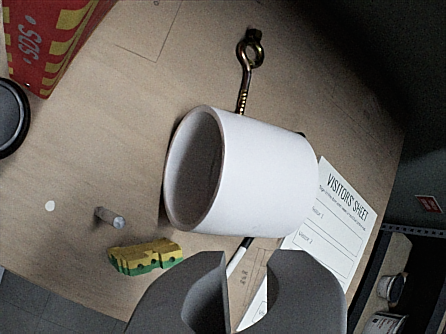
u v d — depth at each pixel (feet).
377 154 2.068
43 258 1.076
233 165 0.975
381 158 2.095
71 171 1.136
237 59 1.491
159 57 1.301
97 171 1.186
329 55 1.821
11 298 3.405
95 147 1.181
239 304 1.510
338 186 1.819
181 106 1.355
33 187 1.064
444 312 3.143
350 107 1.912
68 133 1.128
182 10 1.347
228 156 0.969
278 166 1.061
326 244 1.778
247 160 1.001
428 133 2.425
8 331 3.334
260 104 1.557
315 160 1.175
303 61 1.707
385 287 4.148
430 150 2.616
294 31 1.679
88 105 1.164
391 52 1.899
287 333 0.298
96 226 1.183
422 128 2.417
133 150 1.256
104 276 1.194
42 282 1.069
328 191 1.775
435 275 4.717
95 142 1.181
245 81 1.472
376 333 3.965
